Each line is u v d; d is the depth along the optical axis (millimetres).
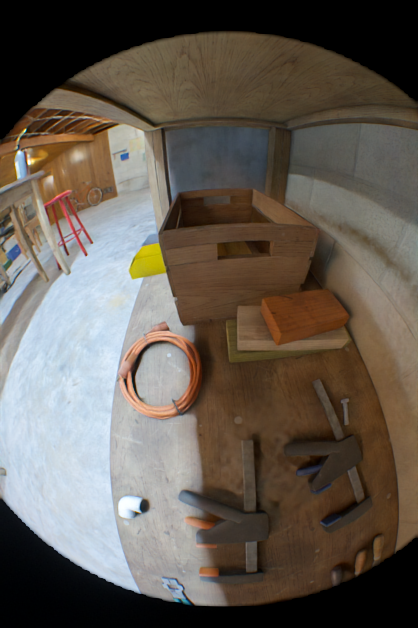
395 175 153
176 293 356
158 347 396
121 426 270
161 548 101
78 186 3062
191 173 680
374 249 292
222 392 332
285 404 312
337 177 330
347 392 315
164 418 286
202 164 649
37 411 360
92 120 1200
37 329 633
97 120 1269
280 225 278
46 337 603
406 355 229
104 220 1895
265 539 119
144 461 231
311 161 408
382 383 293
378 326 316
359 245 342
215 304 400
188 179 703
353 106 100
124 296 780
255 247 679
